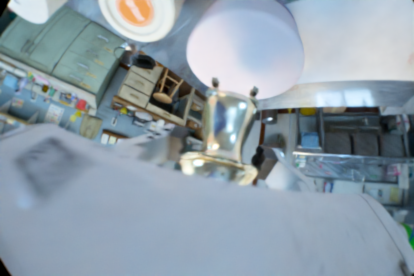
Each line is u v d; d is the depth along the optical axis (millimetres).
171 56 298
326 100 297
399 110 186
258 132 2164
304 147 1099
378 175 729
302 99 343
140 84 1259
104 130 1364
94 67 778
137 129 1776
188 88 2041
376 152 619
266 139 2024
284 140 1815
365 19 61
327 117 1428
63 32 448
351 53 128
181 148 67
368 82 157
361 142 756
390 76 100
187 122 2213
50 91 613
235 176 68
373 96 178
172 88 1866
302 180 51
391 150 498
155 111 1445
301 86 290
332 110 1120
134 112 1466
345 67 164
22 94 447
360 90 192
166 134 64
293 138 1726
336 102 283
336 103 287
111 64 902
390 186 582
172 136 64
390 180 588
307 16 115
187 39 235
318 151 1027
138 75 1224
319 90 273
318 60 187
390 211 430
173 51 278
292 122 1798
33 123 595
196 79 393
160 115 1503
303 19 124
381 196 640
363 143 738
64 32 455
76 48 597
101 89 1002
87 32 626
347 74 176
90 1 105
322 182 1268
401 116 433
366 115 1001
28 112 543
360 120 1062
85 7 113
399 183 469
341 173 1073
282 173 62
